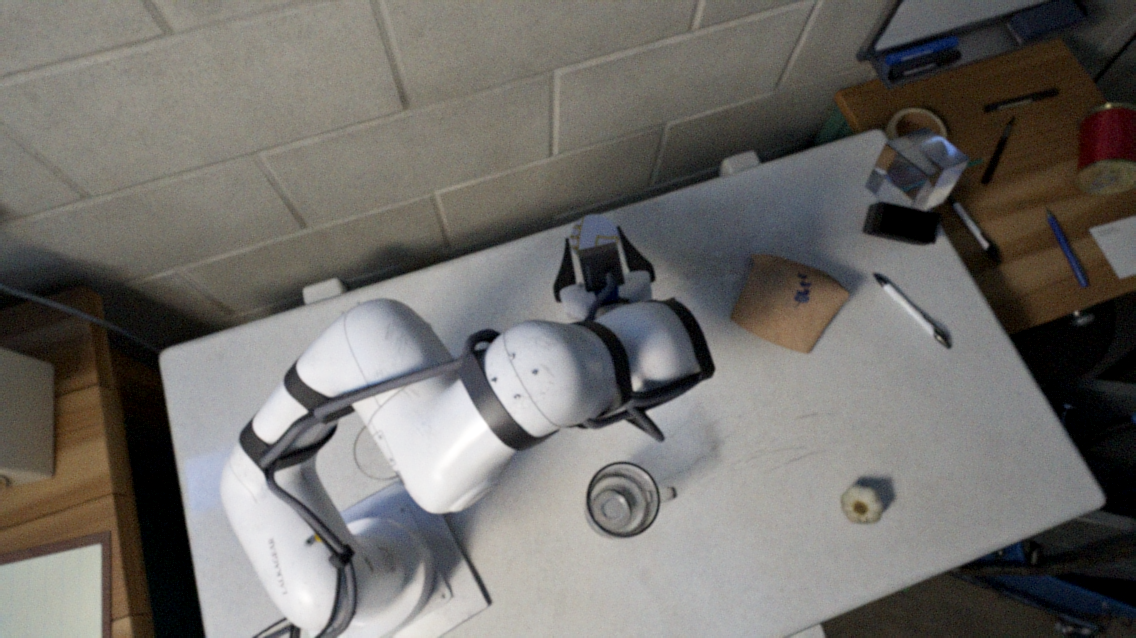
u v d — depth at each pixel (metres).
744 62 1.043
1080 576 1.542
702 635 0.809
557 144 1.072
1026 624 1.618
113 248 0.930
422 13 0.750
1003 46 1.148
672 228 0.993
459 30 0.790
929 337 0.942
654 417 0.897
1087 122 1.129
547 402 0.442
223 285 1.109
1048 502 0.869
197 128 0.788
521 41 0.840
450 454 0.453
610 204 1.319
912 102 1.198
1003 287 1.080
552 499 0.859
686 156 1.250
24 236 0.851
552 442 0.884
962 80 1.217
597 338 0.514
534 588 0.823
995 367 0.929
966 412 0.907
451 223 1.180
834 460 0.882
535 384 0.440
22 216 0.824
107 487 0.855
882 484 0.873
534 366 0.442
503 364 0.447
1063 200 1.136
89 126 0.734
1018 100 1.188
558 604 0.818
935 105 1.197
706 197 1.011
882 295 0.963
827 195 1.016
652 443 0.886
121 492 0.873
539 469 0.872
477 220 1.201
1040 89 1.213
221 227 0.970
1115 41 1.438
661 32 0.915
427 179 1.037
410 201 1.076
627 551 0.840
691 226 0.995
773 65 1.077
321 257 1.135
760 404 0.906
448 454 0.453
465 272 0.963
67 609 0.802
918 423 0.901
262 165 0.886
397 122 0.897
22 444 0.821
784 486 0.870
